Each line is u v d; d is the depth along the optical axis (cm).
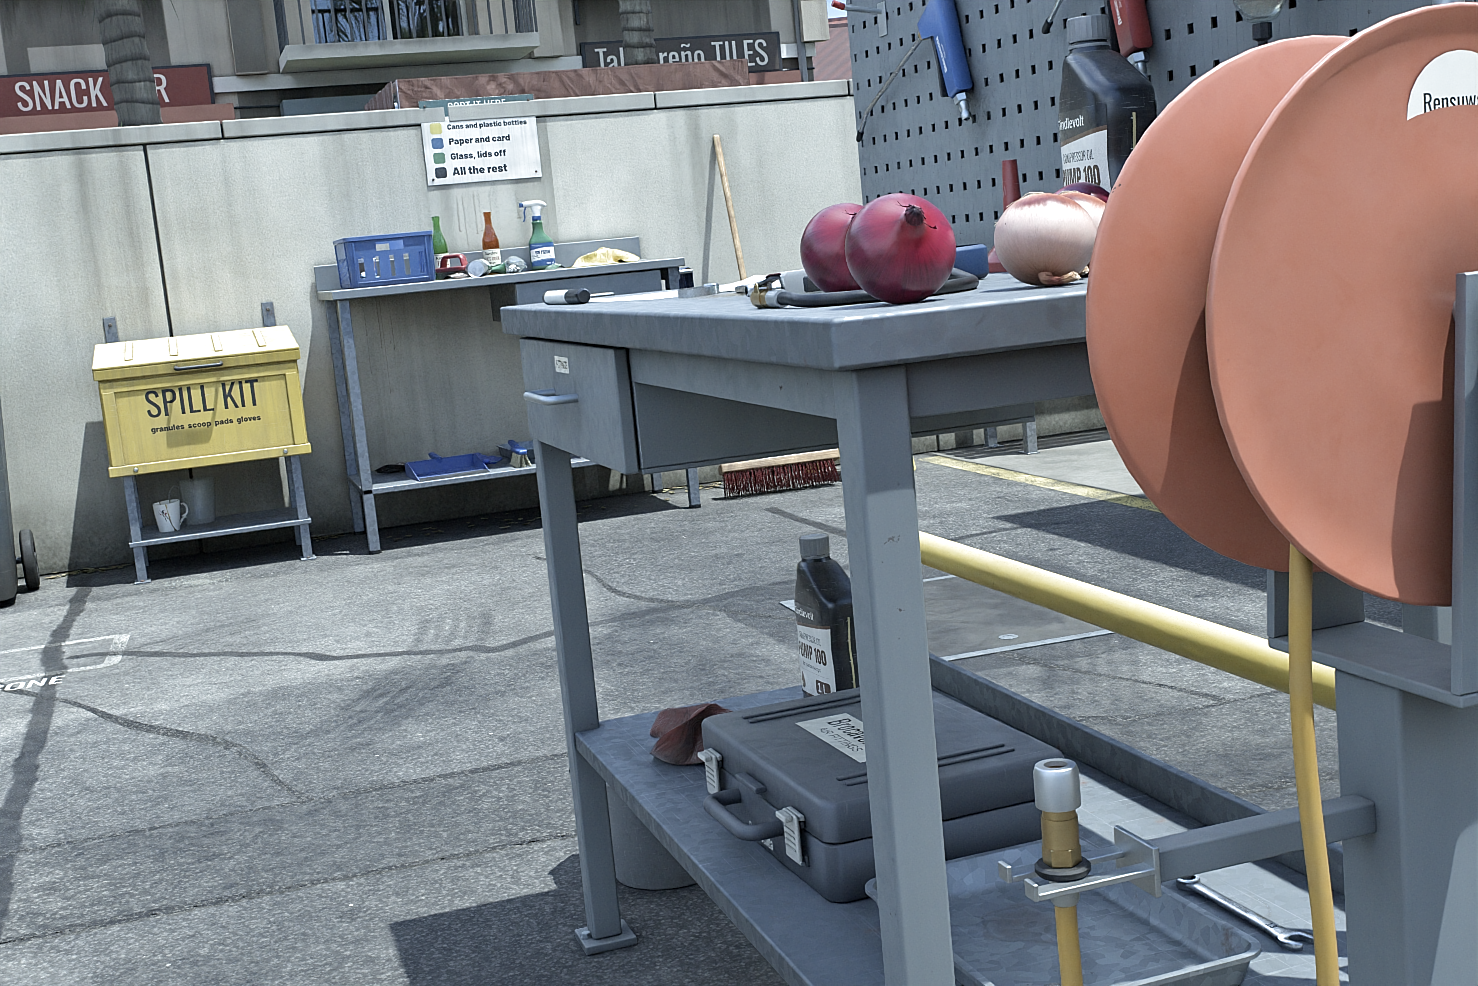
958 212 208.8
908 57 212.9
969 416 186.2
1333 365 91.9
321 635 450.3
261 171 603.6
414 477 583.7
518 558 539.1
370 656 419.8
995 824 163.7
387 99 663.1
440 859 269.7
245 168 601.8
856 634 120.1
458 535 597.0
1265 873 157.2
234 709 379.7
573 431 195.4
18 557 566.7
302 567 560.8
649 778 202.8
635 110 644.1
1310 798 96.2
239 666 422.5
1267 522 106.0
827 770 167.3
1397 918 102.4
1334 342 91.7
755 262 664.4
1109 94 152.3
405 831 285.0
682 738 204.2
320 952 237.6
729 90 653.4
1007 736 172.8
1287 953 140.3
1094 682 336.1
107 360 556.2
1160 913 147.3
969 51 204.7
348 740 345.3
